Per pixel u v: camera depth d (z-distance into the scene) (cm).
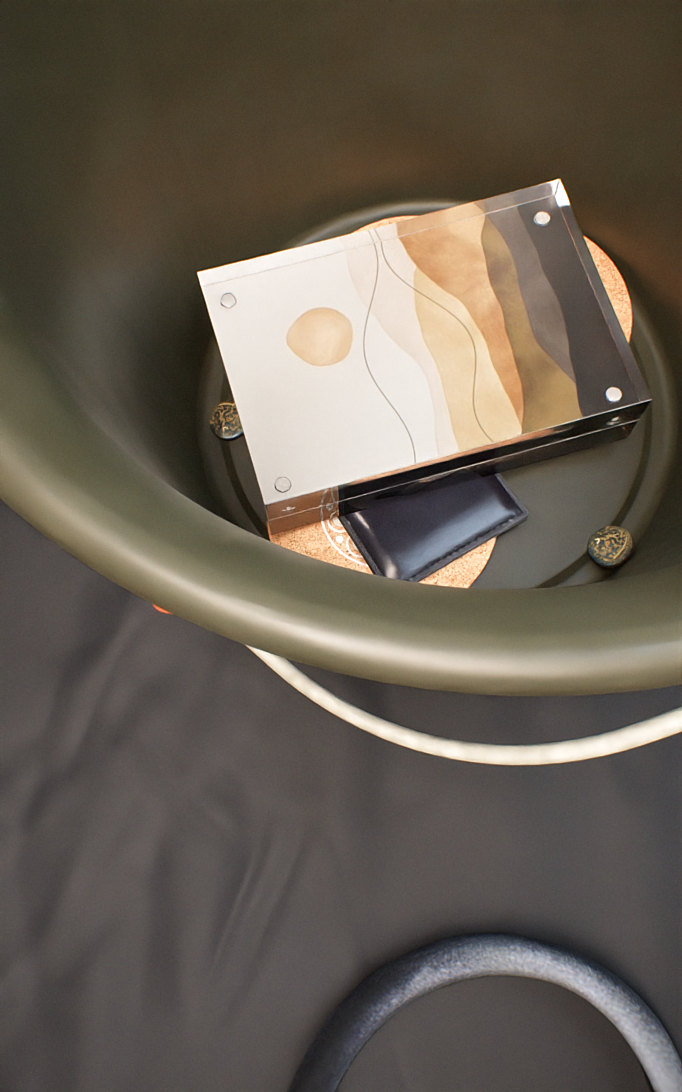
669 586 21.8
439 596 21.9
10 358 23.8
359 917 41.2
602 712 43.2
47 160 32.1
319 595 21.0
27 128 30.9
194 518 22.6
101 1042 40.2
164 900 41.6
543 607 21.4
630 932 40.9
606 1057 39.7
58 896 41.7
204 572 20.8
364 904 41.3
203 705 43.7
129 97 36.0
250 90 40.8
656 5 38.0
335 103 43.6
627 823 42.0
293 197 47.0
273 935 41.1
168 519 21.9
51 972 41.0
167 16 35.7
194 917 41.4
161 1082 39.8
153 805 42.6
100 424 26.2
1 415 22.0
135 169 37.7
